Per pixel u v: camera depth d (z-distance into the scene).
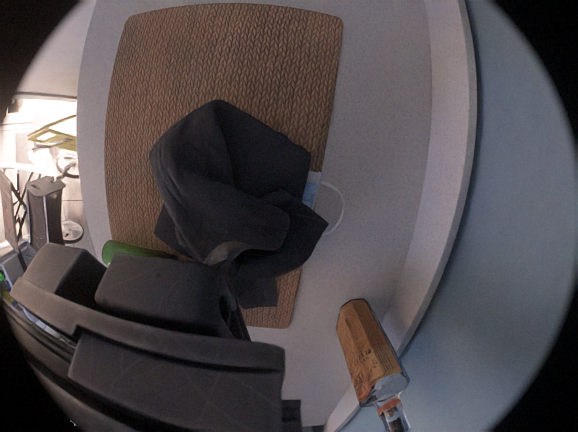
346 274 0.251
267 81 0.173
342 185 0.214
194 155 0.171
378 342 0.190
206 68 0.163
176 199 0.167
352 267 0.248
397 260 0.251
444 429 0.116
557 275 0.062
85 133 0.169
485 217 0.149
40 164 0.632
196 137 0.164
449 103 0.157
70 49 0.262
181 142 0.162
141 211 0.206
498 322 0.113
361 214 0.226
